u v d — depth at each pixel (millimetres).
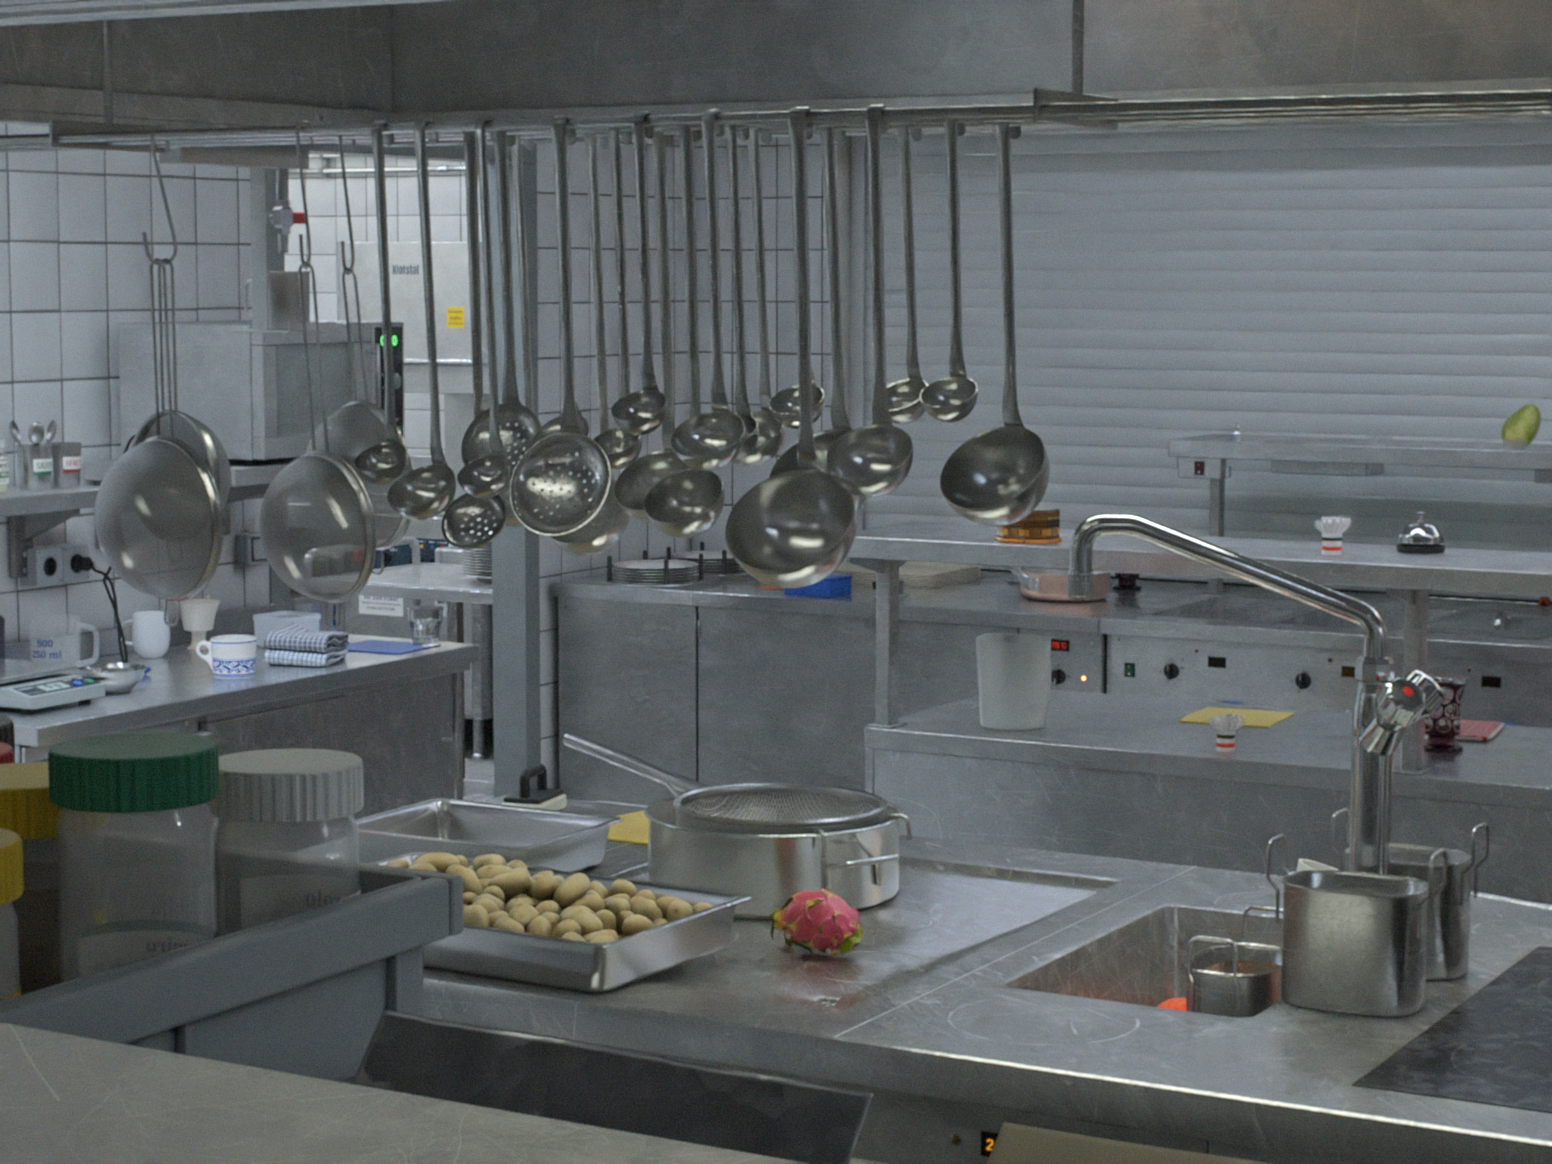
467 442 3420
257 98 4486
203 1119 931
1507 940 3648
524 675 8140
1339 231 7885
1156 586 8119
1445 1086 2989
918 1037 3184
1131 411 8229
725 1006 3317
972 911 3876
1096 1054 3115
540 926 3459
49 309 6453
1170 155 8102
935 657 7650
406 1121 930
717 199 3130
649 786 8128
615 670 8149
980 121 3069
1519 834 4998
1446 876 3425
